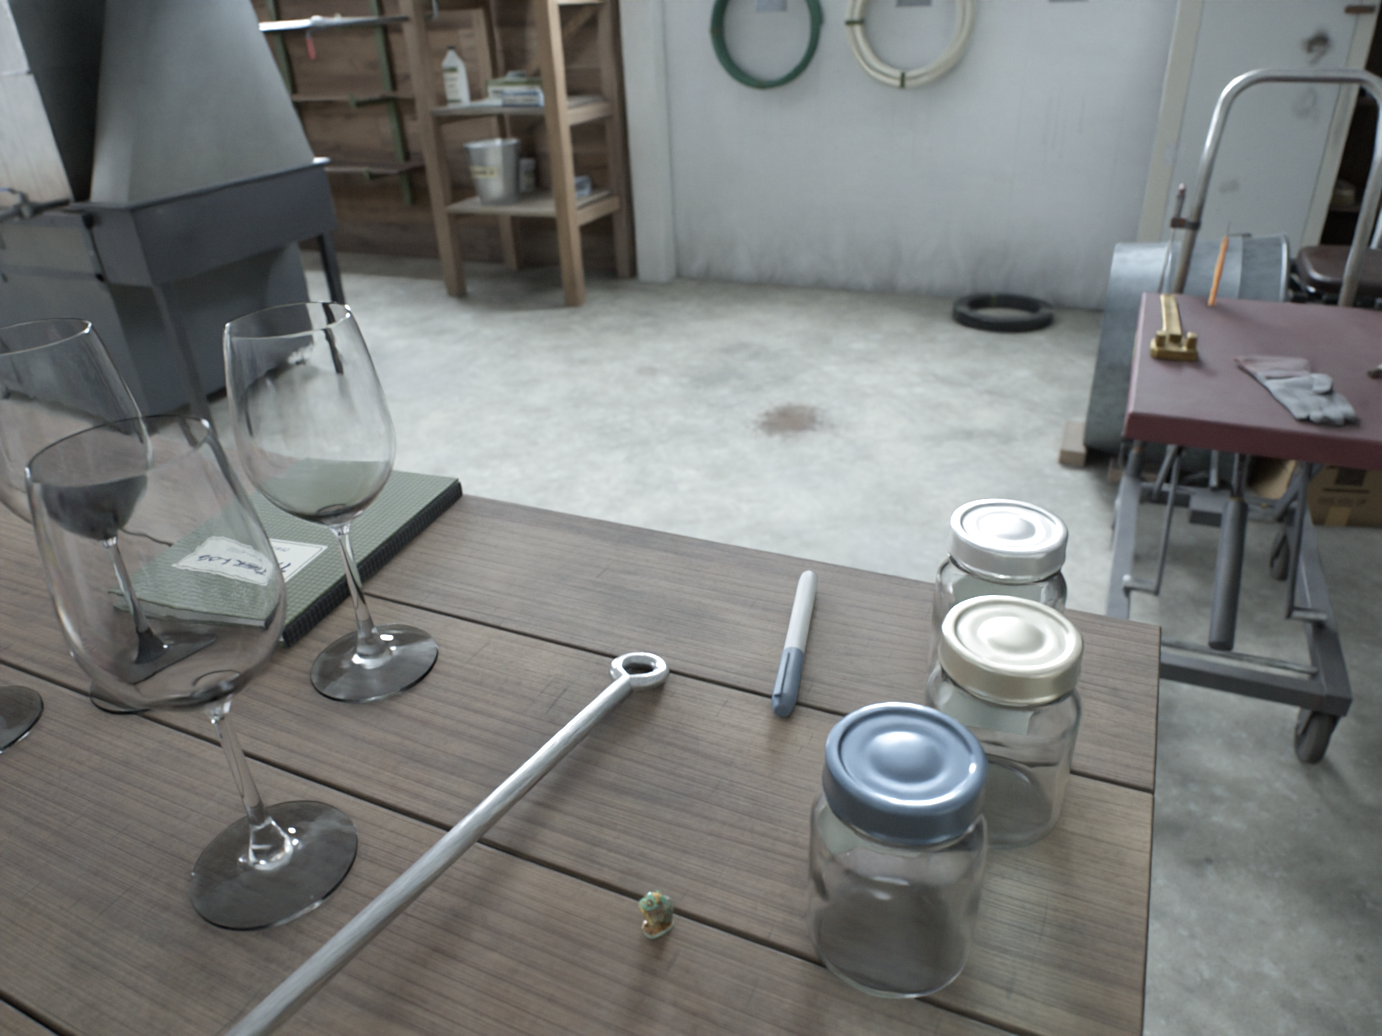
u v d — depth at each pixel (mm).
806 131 4081
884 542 2342
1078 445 2674
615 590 628
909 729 355
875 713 362
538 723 515
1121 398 2358
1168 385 1502
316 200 3320
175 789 482
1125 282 2334
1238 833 1495
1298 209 3046
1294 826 1501
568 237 4122
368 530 683
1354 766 1607
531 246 4944
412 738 509
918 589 613
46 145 2756
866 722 359
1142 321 1789
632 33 4070
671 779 474
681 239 4568
